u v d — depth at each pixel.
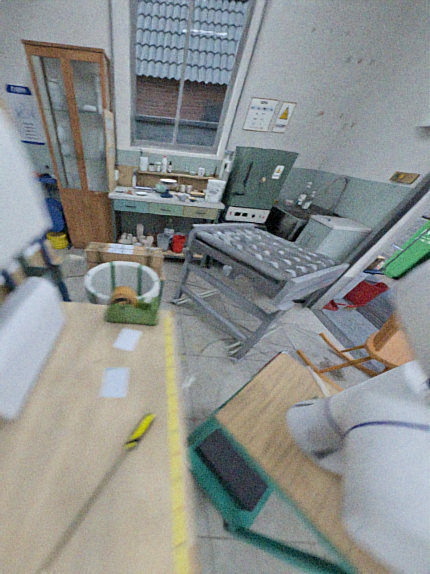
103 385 0.505
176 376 0.542
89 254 1.164
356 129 1.873
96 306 0.735
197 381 1.453
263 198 2.146
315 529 0.402
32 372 0.446
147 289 1.199
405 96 1.518
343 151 1.986
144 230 2.956
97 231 2.689
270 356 1.684
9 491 0.347
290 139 2.124
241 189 2.092
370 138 1.744
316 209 2.241
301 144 2.150
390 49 1.642
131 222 2.875
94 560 0.298
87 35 1.688
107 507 0.342
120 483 0.367
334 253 1.815
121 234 2.975
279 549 0.574
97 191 2.317
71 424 0.434
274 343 1.802
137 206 2.187
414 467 0.246
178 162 2.319
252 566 0.829
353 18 1.571
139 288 1.242
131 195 2.161
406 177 1.467
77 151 2.042
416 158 1.427
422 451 0.254
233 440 0.514
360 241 1.719
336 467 0.436
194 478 1.031
